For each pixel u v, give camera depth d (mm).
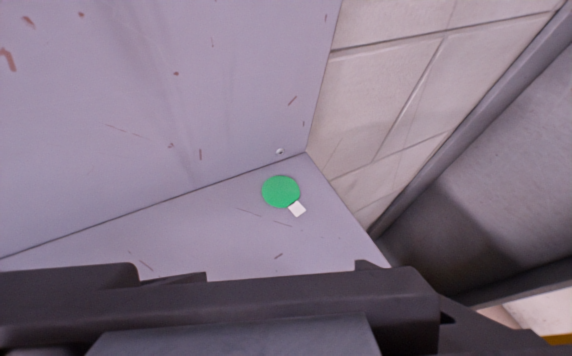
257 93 163
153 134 147
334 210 208
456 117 447
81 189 151
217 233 184
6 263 157
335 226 199
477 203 625
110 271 51
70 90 110
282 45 145
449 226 717
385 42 214
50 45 96
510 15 281
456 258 732
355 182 439
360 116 284
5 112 105
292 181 219
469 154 603
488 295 588
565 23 338
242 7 120
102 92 117
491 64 353
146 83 124
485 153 572
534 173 505
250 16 125
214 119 161
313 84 182
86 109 119
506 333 59
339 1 142
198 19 114
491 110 471
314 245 188
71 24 95
